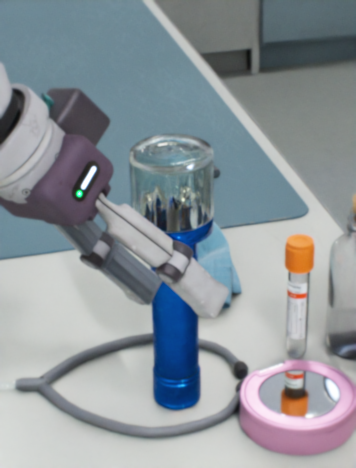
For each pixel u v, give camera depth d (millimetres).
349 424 635
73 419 663
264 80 3250
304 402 642
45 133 499
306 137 2898
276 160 963
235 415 663
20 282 799
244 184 920
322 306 763
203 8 3144
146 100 1080
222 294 562
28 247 838
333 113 3031
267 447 633
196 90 1100
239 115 1050
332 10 3240
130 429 644
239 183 922
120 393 684
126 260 587
